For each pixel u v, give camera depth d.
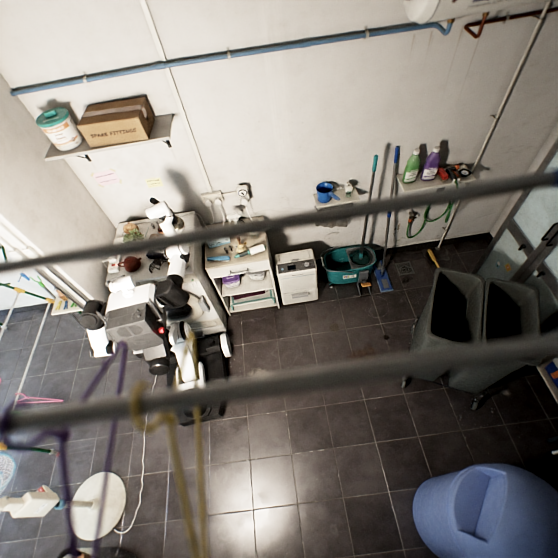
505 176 2.639
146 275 2.227
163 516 2.291
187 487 2.372
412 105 2.071
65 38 1.601
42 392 2.907
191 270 2.206
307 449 2.418
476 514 1.468
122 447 2.574
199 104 1.924
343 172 2.433
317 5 1.604
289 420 2.543
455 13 1.409
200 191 2.432
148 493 2.379
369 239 3.094
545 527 1.234
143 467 2.472
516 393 2.465
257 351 2.886
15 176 1.675
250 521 2.219
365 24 1.691
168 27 1.610
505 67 1.944
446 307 2.402
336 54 1.789
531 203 2.050
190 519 0.470
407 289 3.054
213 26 1.627
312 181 2.470
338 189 2.560
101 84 1.782
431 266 3.161
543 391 2.451
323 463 2.357
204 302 2.486
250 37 1.681
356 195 2.499
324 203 2.492
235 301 3.025
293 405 2.601
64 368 3.012
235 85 1.861
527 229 2.117
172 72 1.772
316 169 2.386
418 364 0.383
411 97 2.029
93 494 2.376
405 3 1.486
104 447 2.590
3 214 1.563
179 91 1.854
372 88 1.958
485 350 0.382
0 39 1.576
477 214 2.973
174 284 1.785
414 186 2.411
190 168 2.265
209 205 2.462
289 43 1.722
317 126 2.116
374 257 2.985
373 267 3.219
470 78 1.974
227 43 1.692
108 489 2.388
